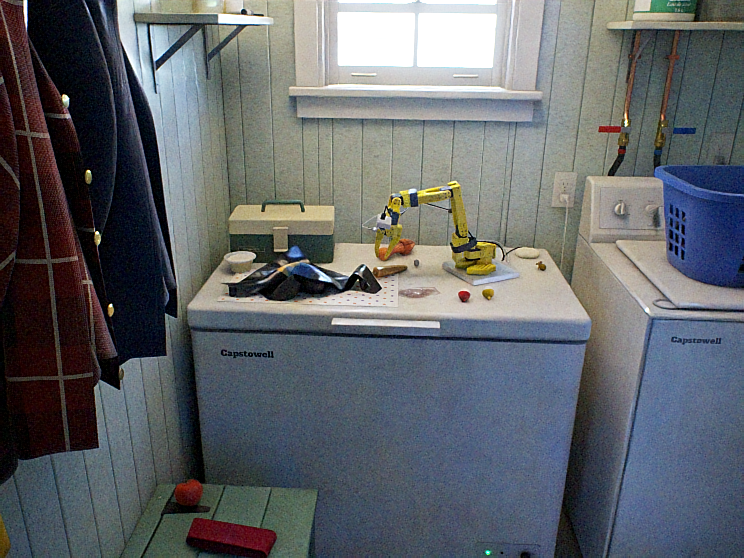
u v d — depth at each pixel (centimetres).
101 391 125.3
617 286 170.5
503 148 204.2
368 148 206.6
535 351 159.9
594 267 190.9
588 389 193.1
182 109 166.4
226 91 202.5
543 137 202.4
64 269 75.2
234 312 160.0
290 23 194.1
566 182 206.4
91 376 78.9
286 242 186.4
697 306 148.9
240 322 160.9
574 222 211.8
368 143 206.0
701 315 147.6
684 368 152.6
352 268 186.6
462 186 209.4
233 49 197.8
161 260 100.9
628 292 162.3
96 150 90.9
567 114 199.4
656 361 152.4
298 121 204.6
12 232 69.6
